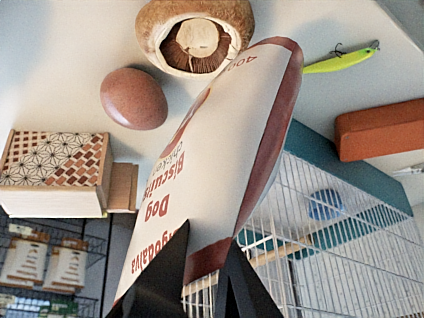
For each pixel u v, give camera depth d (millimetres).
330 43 378
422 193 651
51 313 1399
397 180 610
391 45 384
